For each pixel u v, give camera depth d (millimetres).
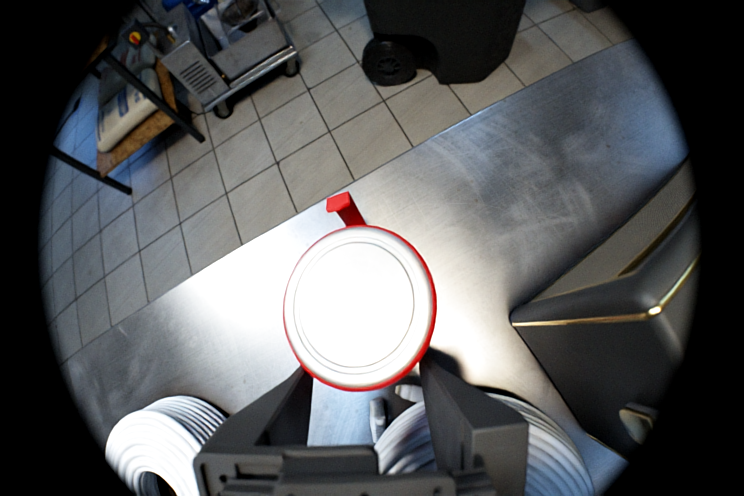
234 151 1486
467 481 77
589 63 271
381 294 148
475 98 1293
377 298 148
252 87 1581
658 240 109
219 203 1422
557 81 273
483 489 74
